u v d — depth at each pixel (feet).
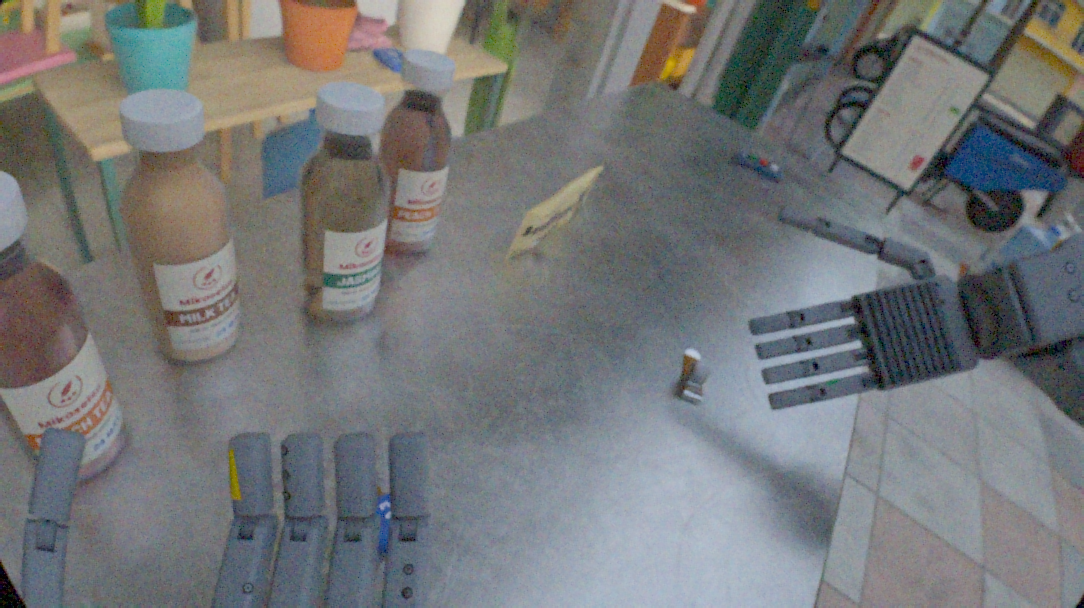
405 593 0.564
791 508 1.235
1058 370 1.194
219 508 0.864
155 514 0.818
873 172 9.277
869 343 1.326
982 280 1.254
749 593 1.038
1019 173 11.181
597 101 2.984
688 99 3.579
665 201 2.276
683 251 2.000
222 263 0.958
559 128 2.530
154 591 0.732
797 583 1.084
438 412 1.153
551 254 1.728
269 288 1.268
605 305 1.611
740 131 3.390
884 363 1.279
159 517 0.817
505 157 2.141
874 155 9.147
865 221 2.878
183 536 0.809
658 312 1.665
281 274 1.314
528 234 1.580
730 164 2.866
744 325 1.753
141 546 0.773
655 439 1.277
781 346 1.338
